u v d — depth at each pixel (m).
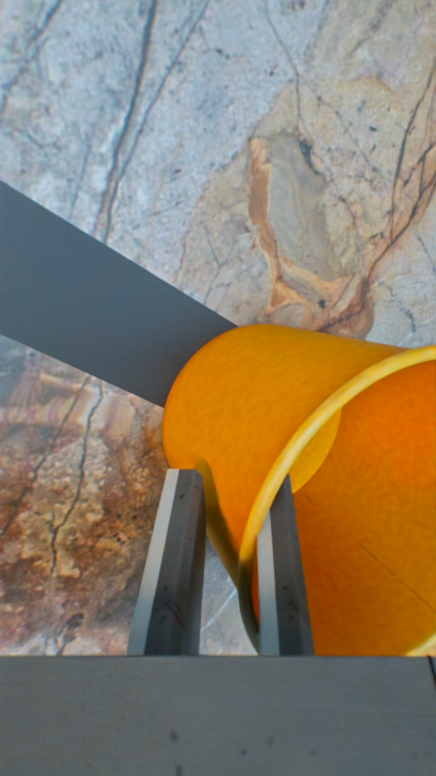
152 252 0.169
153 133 0.158
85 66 0.145
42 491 0.178
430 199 0.212
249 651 0.248
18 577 0.184
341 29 0.174
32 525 0.181
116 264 0.165
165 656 0.074
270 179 0.179
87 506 0.188
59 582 0.192
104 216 0.160
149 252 0.169
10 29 0.136
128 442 0.187
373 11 0.177
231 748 0.064
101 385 0.176
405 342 0.230
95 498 0.188
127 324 0.173
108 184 0.157
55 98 0.145
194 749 0.064
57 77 0.143
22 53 0.138
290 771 0.062
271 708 0.068
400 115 0.194
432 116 0.200
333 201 0.193
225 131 0.168
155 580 0.101
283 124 0.175
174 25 0.152
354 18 0.174
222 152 0.169
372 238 0.205
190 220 0.172
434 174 0.209
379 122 0.191
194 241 0.174
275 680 0.071
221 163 0.170
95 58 0.146
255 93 0.168
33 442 0.172
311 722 0.066
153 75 0.153
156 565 0.104
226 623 0.236
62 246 0.157
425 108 0.197
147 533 0.202
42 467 0.176
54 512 0.183
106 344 0.172
